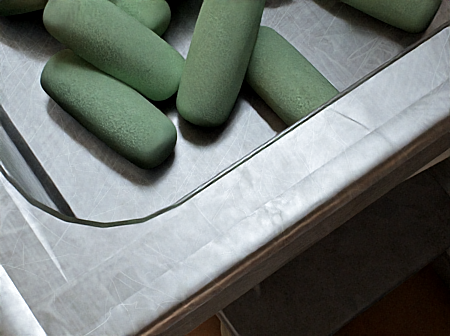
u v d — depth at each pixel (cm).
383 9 52.8
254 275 34.7
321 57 54.1
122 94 49.1
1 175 33.8
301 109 49.5
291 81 49.7
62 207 50.1
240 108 52.8
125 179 51.0
